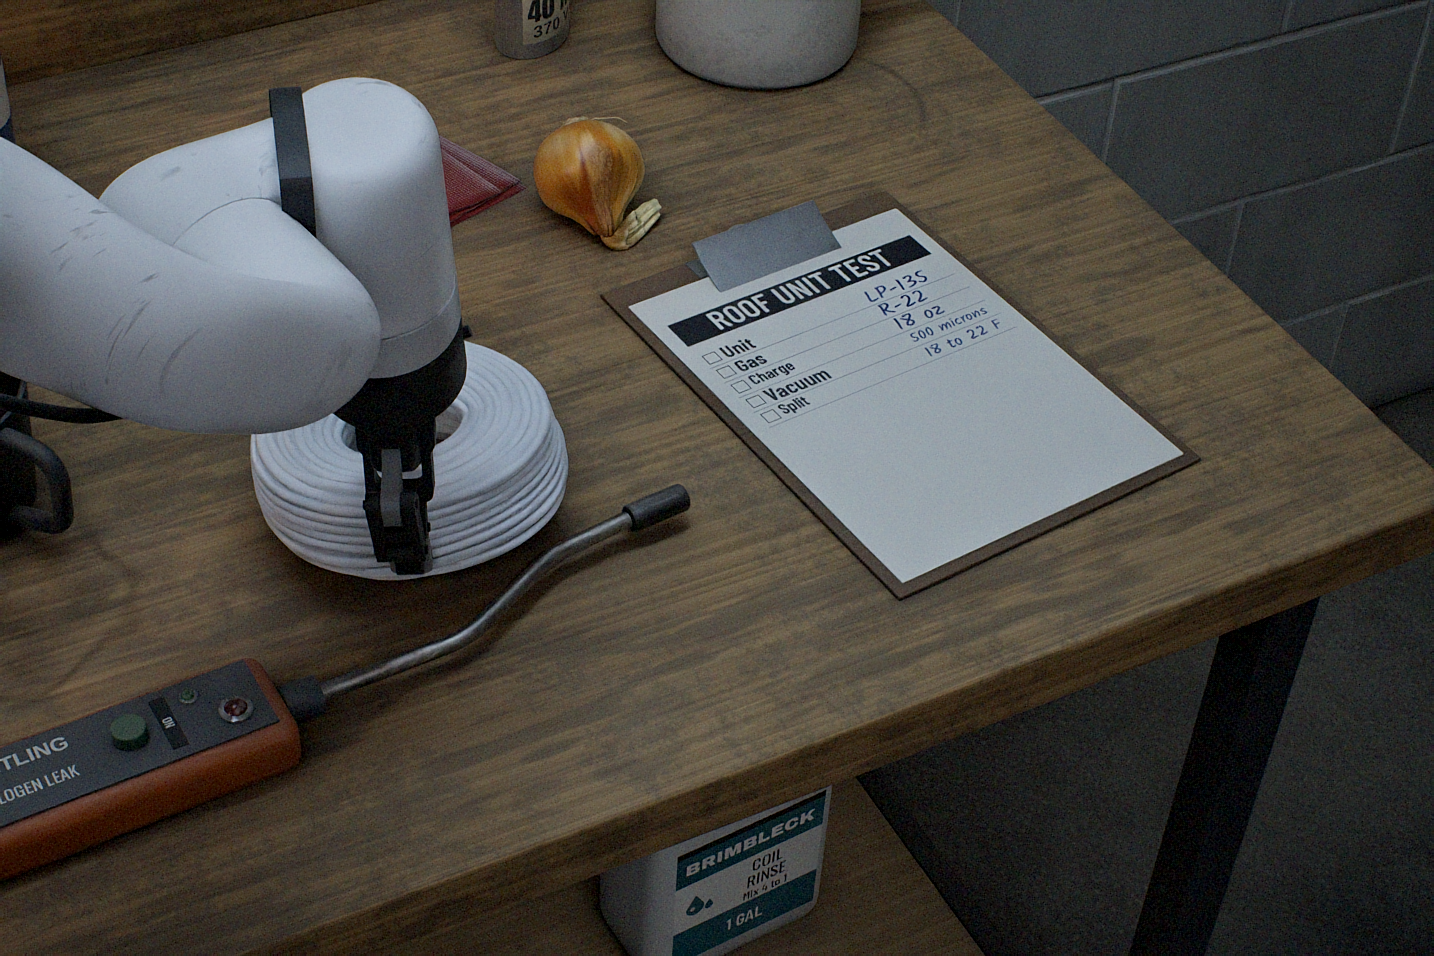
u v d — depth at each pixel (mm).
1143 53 2233
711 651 1255
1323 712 2460
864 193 1579
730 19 1626
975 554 1316
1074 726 2429
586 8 1741
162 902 1113
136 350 877
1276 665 1481
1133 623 1288
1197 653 2516
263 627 1252
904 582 1296
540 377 1418
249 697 1165
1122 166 2323
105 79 1641
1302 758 2410
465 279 1487
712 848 1828
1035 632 1277
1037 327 1474
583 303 1475
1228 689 1508
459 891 1144
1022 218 1566
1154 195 2376
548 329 1453
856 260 1515
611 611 1274
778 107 1653
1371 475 1388
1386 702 2474
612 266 1505
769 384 1417
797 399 1408
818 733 1215
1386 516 1361
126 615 1253
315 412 964
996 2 2096
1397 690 2488
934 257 1521
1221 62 2296
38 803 1107
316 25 1706
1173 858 1634
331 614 1261
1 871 1103
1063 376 1436
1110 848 2309
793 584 1296
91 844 1127
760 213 1556
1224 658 1502
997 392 1422
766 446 1376
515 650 1248
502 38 1677
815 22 1636
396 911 1130
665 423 1392
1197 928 1673
